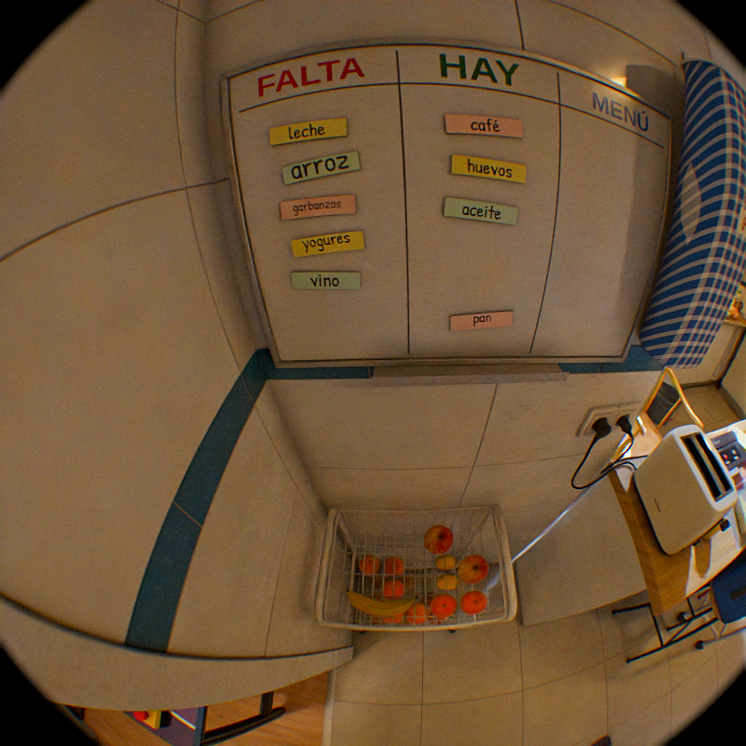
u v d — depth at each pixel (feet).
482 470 1.919
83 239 0.364
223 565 0.856
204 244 0.874
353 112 0.702
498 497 2.196
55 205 0.252
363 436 1.714
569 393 1.447
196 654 0.501
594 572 1.748
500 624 2.886
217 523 0.892
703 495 0.883
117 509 0.454
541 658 2.233
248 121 0.697
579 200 0.811
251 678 0.672
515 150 0.741
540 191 0.822
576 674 1.785
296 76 0.599
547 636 2.514
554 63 0.469
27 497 0.202
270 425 1.483
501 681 2.088
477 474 1.953
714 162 0.333
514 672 2.163
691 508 0.951
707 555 0.870
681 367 0.909
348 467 1.937
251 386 1.292
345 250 1.011
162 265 0.673
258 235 0.984
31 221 0.202
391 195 0.891
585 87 0.506
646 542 1.240
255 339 1.318
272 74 0.583
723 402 5.253
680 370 5.580
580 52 0.413
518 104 0.625
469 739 1.331
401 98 0.664
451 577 2.497
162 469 0.662
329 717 1.787
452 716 1.735
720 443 1.432
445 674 2.355
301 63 0.565
